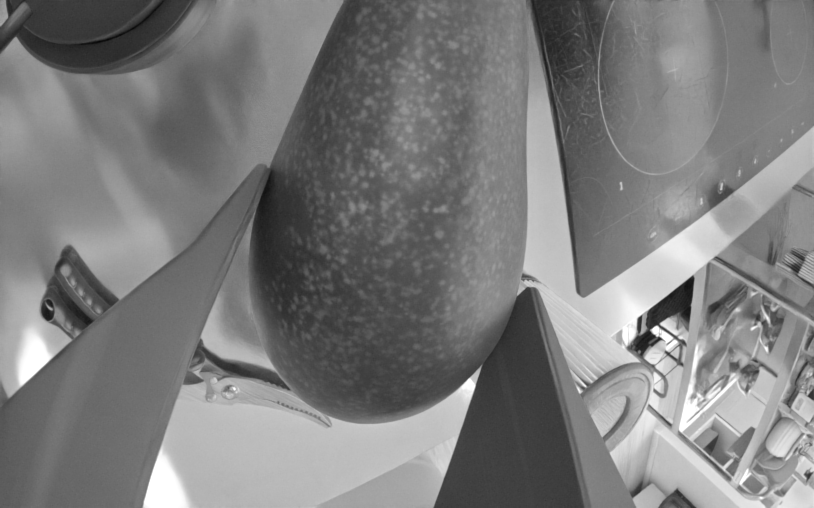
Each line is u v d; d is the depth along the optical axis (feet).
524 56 0.278
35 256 0.808
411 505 4.002
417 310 0.274
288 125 0.301
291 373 0.314
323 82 0.264
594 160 1.300
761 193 1.866
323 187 0.265
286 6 0.846
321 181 0.265
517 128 0.289
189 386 1.044
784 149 1.814
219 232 0.247
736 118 1.536
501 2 0.249
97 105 0.765
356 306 0.274
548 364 0.330
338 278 0.271
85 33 0.381
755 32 1.417
